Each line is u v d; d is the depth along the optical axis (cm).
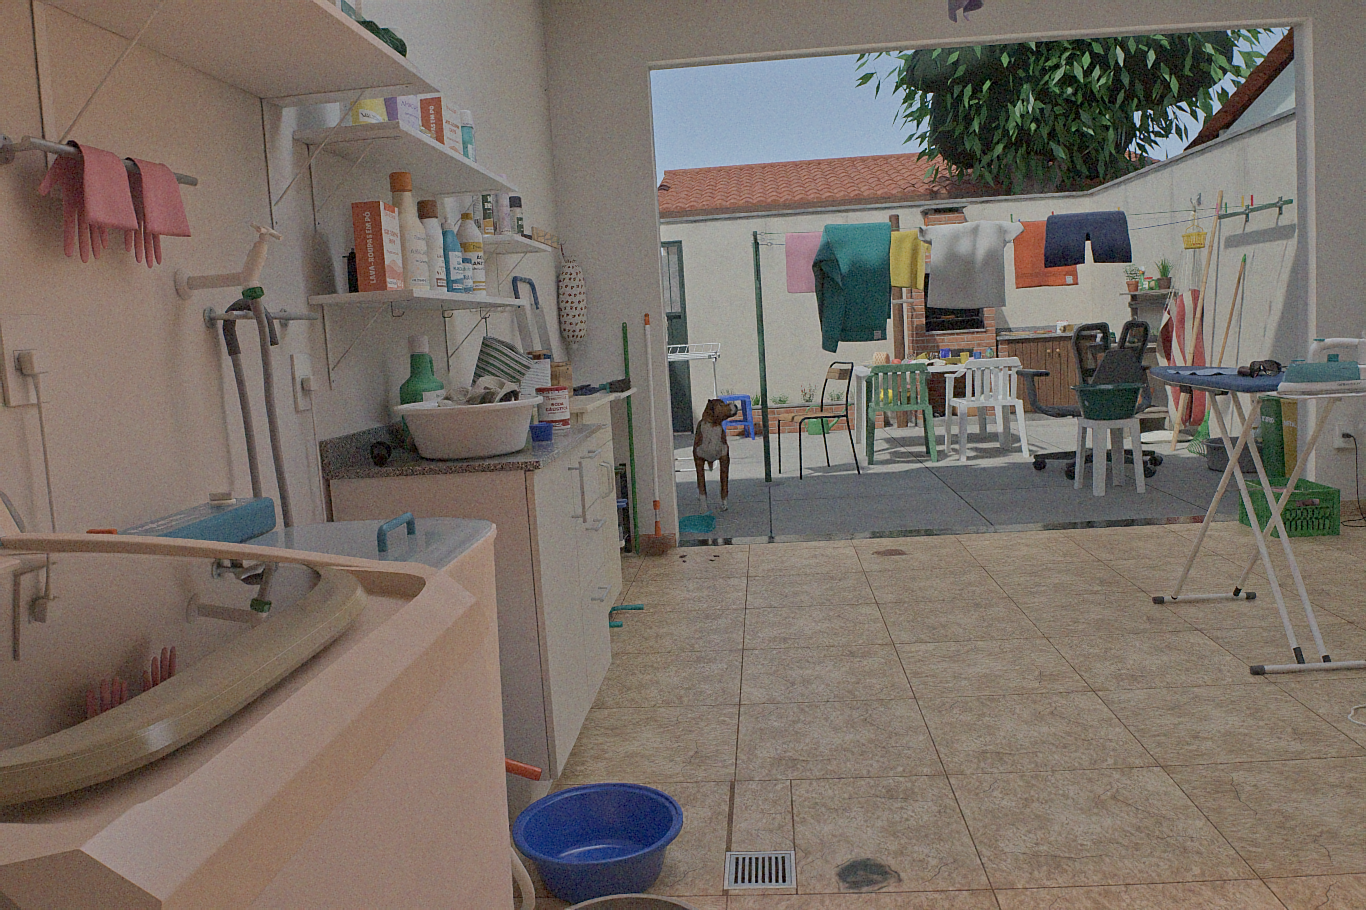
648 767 267.3
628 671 345.1
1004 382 780.5
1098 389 597.5
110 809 55.8
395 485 231.7
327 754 66.9
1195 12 485.1
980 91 1399.1
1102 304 1029.3
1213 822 217.4
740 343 1099.1
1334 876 192.2
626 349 524.8
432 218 267.7
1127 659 323.6
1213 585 400.0
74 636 96.1
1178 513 540.8
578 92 514.4
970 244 653.6
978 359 775.7
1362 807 217.5
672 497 535.5
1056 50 1304.7
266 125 211.1
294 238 223.4
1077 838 215.7
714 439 624.1
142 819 51.4
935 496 640.1
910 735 276.8
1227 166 730.8
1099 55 1305.2
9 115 136.1
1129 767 247.6
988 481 683.6
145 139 168.4
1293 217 642.0
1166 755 252.2
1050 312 1068.3
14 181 136.8
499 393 244.2
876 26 498.6
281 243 217.0
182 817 53.3
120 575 105.0
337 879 68.2
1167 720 273.6
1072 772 247.2
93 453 151.7
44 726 95.9
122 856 48.6
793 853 218.5
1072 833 218.0
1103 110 1348.1
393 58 188.3
